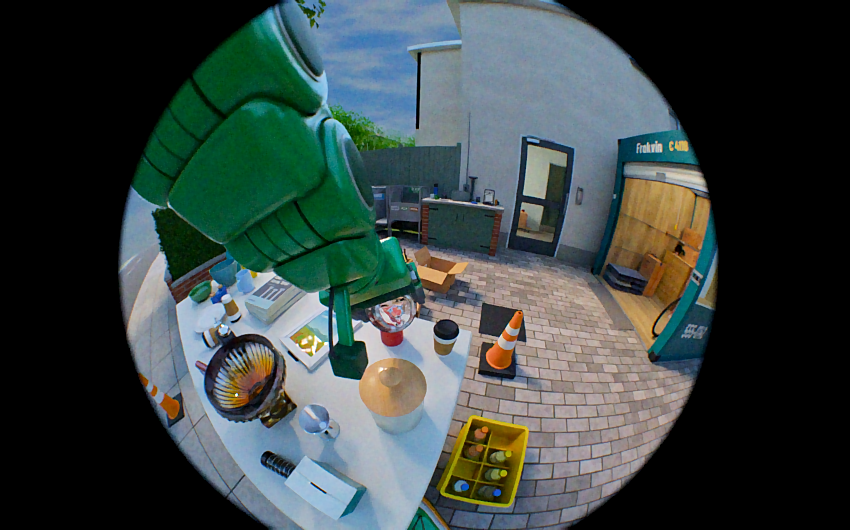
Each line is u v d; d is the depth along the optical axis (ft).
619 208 5.774
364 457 0.759
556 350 4.021
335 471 0.585
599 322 4.671
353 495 0.399
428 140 15.240
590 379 2.934
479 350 4.325
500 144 8.323
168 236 2.644
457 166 9.811
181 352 2.384
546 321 5.090
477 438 2.047
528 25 3.176
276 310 1.811
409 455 0.800
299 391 1.114
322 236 0.278
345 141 0.247
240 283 2.058
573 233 8.755
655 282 4.960
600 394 2.459
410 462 0.756
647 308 4.615
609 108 4.194
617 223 6.333
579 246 8.875
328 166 0.205
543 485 1.212
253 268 0.279
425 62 11.055
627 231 6.142
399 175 11.269
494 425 2.123
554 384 3.128
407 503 0.494
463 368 1.445
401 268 0.547
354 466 0.690
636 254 6.229
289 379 1.187
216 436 1.211
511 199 9.516
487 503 0.961
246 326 1.604
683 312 1.504
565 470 1.302
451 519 1.023
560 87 5.118
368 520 0.356
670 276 4.211
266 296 1.812
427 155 10.084
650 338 3.150
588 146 6.165
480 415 2.815
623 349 3.353
